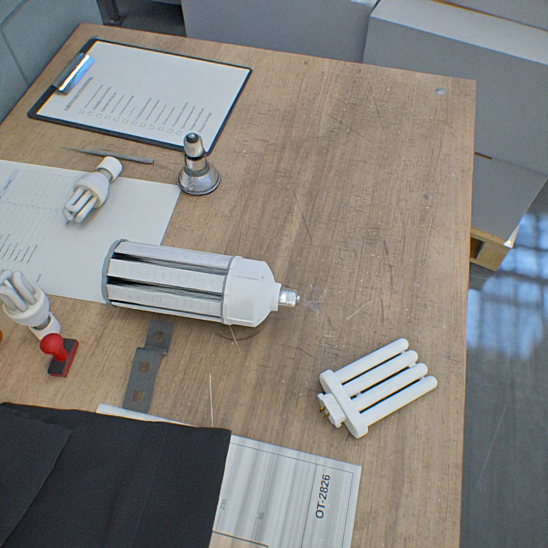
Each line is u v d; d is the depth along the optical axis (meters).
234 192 0.737
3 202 0.720
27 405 0.560
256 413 0.559
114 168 0.726
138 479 0.515
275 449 0.538
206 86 0.860
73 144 0.787
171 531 0.483
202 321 0.620
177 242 0.686
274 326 0.617
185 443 0.532
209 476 0.505
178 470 0.517
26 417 0.548
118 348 0.600
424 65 1.304
